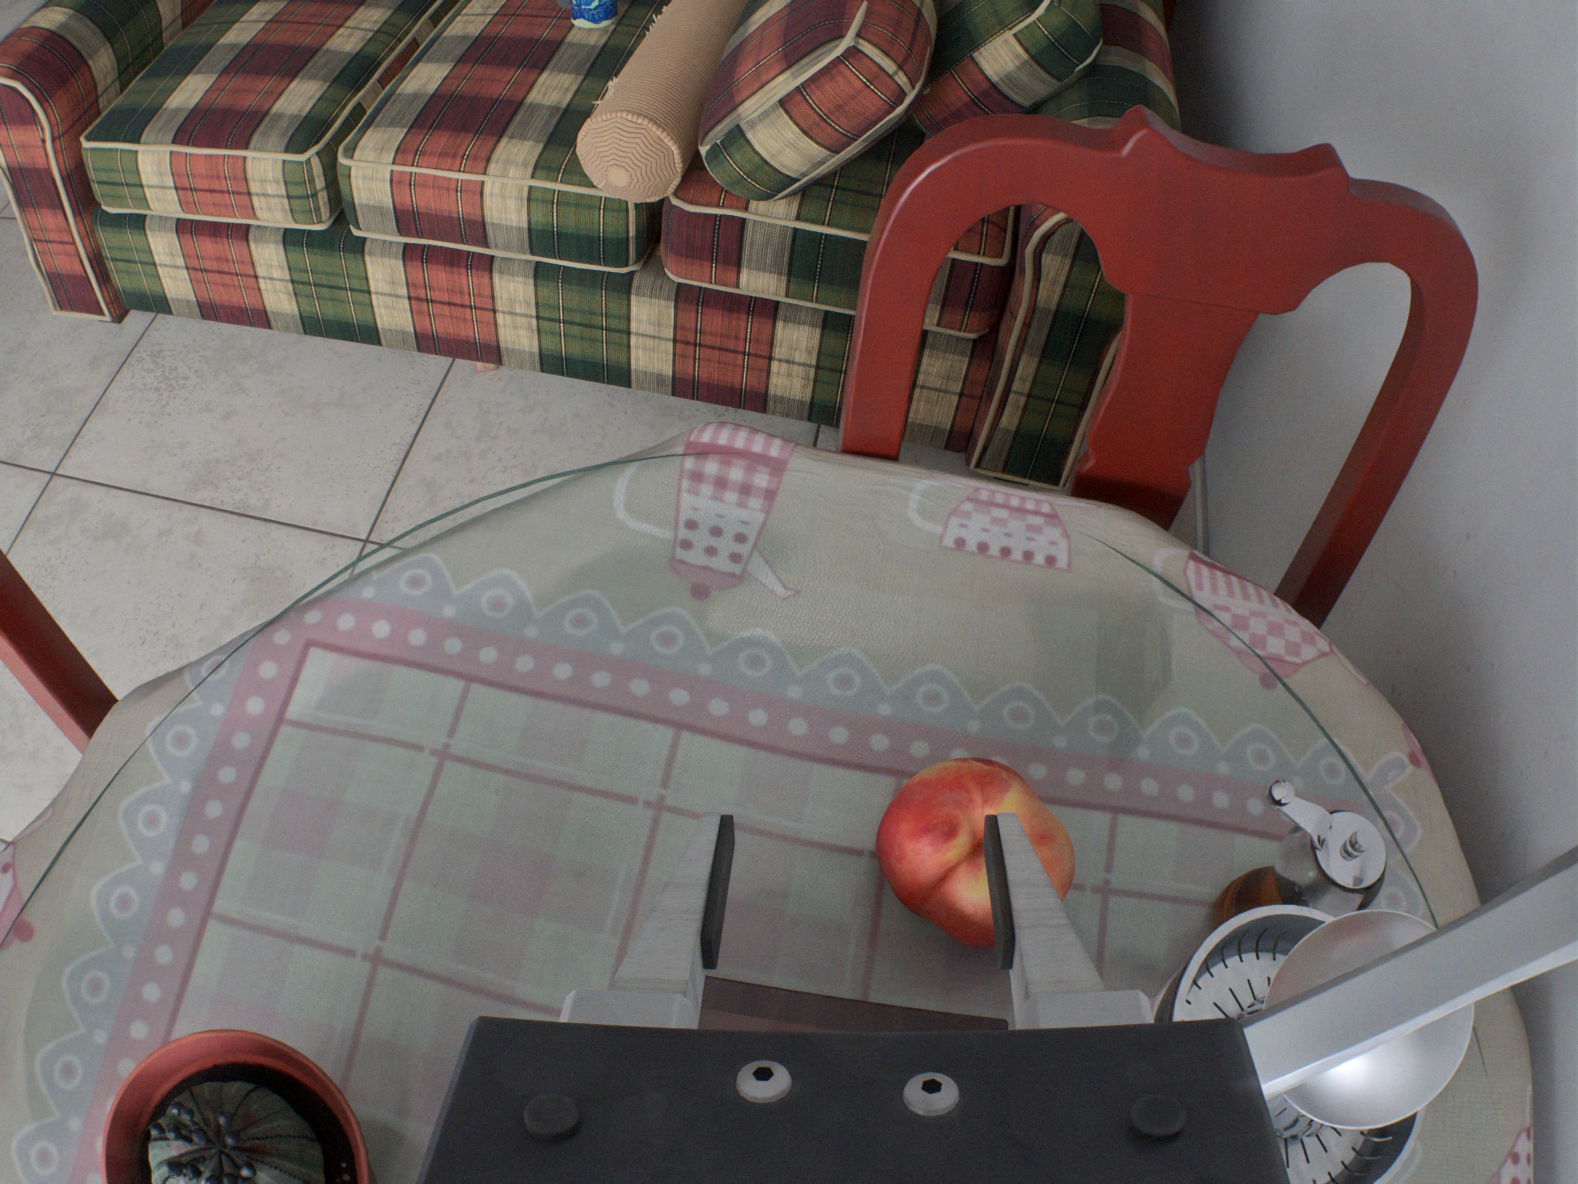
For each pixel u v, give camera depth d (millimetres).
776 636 698
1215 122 1907
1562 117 762
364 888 587
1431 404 746
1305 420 1309
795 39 1246
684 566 720
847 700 679
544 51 1583
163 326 1829
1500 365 854
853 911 609
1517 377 823
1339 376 1219
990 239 1440
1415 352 720
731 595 711
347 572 1592
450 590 693
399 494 1674
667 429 1784
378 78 1577
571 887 602
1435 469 955
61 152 1454
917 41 1261
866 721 672
